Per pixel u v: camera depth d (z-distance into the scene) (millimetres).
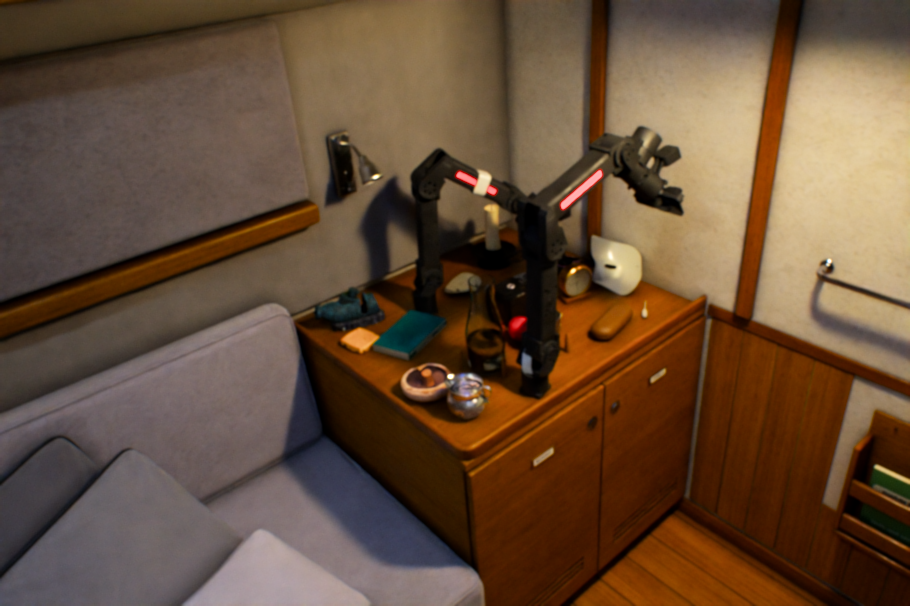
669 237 1888
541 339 1529
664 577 2043
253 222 1706
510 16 2026
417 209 1808
